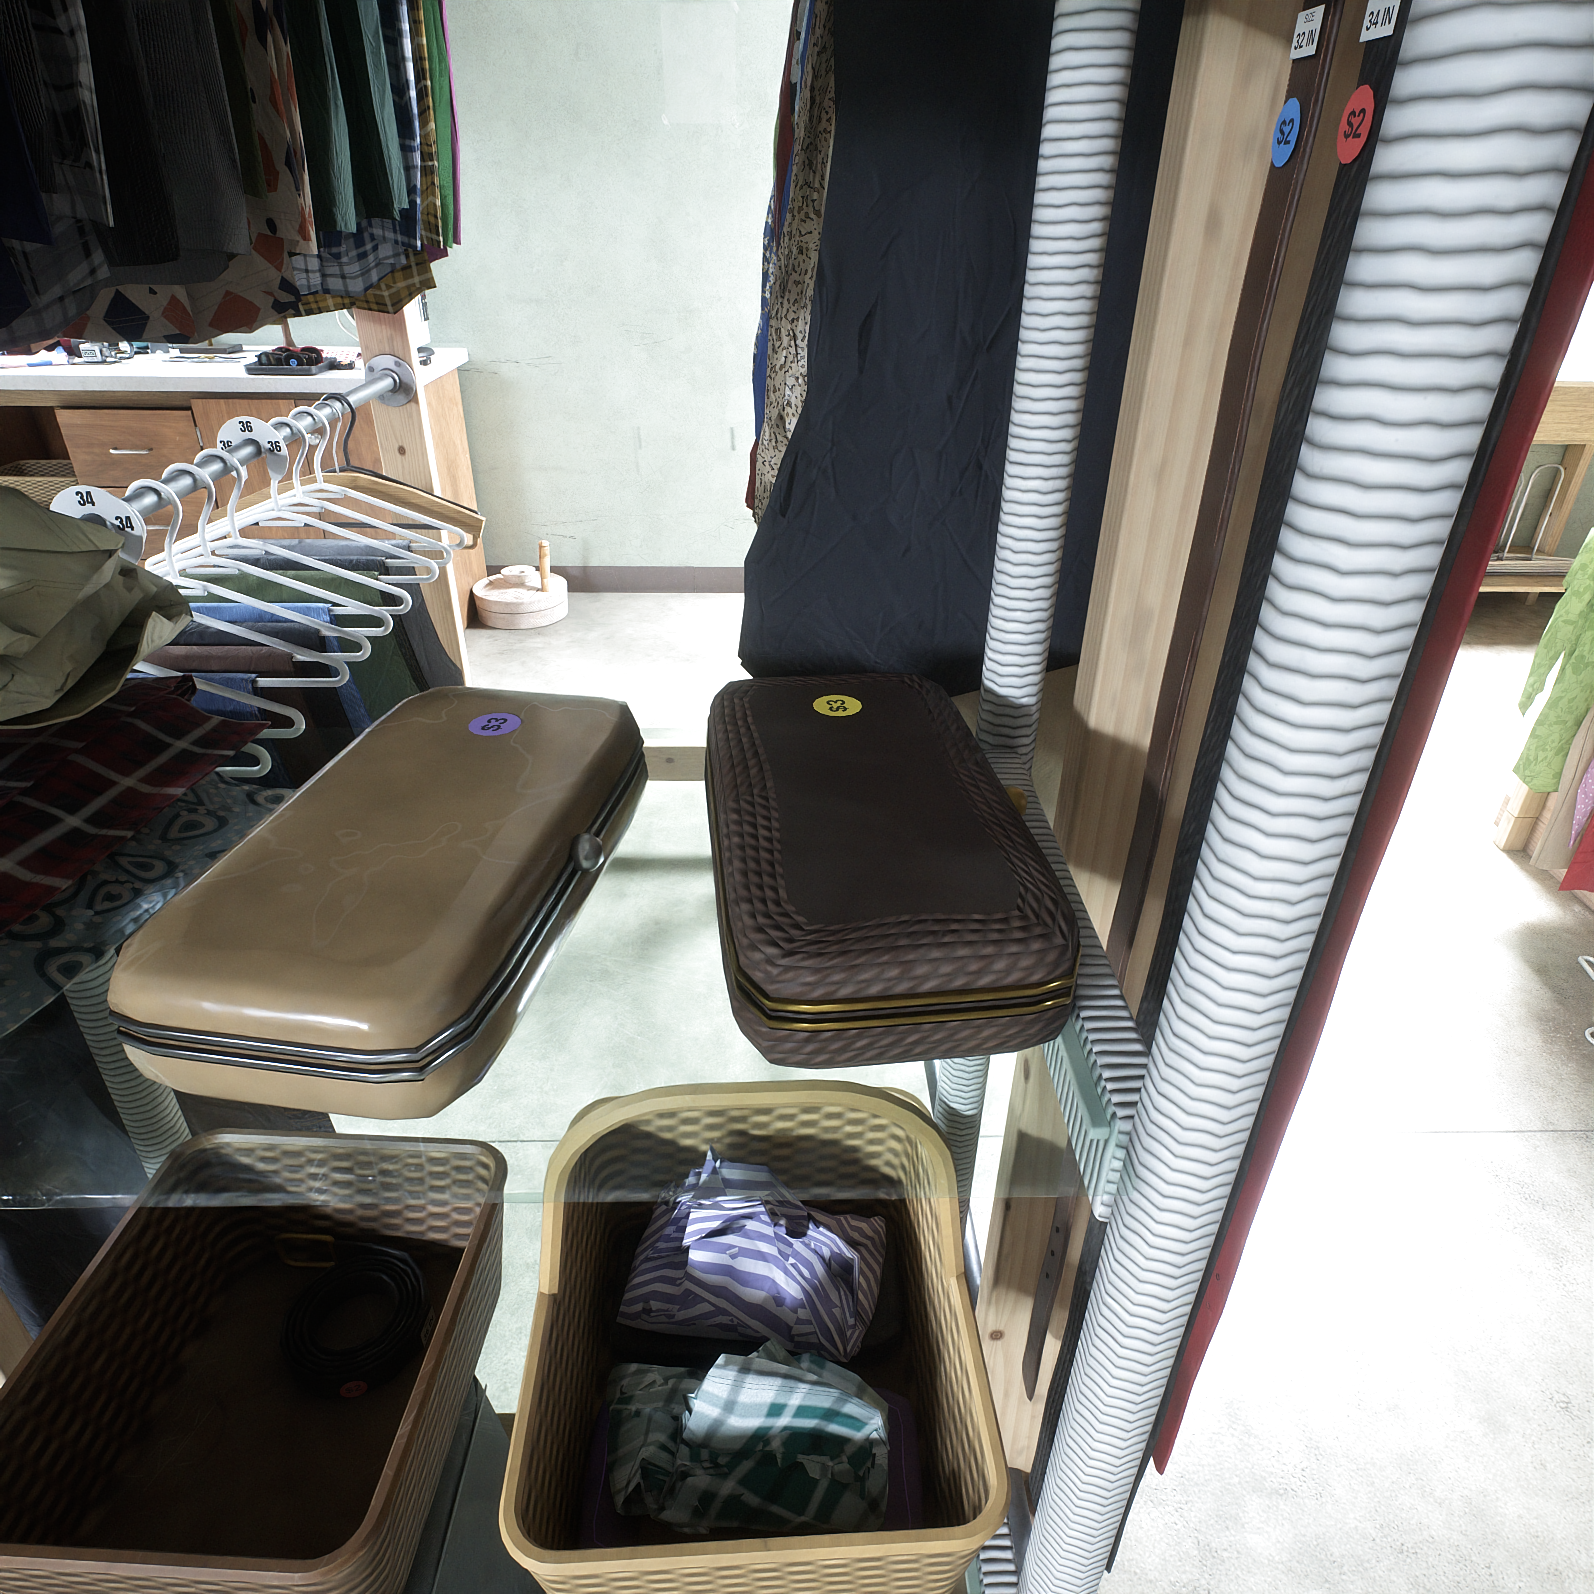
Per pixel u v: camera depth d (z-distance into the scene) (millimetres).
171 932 344
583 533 3758
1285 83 423
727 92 3096
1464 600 360
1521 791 2348
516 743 464
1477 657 3430
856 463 658
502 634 3493
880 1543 476
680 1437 549
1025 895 369
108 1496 595
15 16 616
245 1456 617
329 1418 636
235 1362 666
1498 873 2330
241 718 1163
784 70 1154
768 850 392
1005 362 634
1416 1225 1528
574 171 3189
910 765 451
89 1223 906
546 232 3270
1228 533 518
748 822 410
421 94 1223
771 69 3069
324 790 426
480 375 3479
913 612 700
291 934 344
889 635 711
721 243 3297
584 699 506
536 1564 468
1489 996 1970
